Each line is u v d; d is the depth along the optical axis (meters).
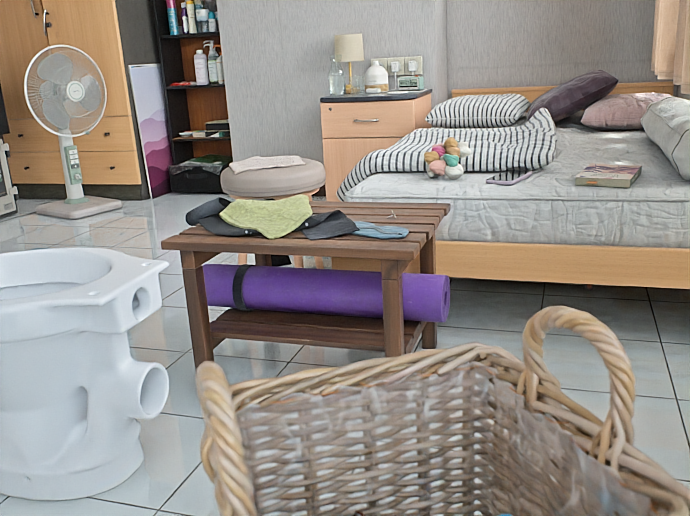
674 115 1.906
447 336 1.834
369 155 2.037
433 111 2.879
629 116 2.530
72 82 3.404
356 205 1.709
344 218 1.531
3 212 3.597
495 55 3.519
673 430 1.343
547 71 3.463
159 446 1.393
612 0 3.279
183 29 3.793
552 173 1.875
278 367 1.712
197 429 1.448
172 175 3.938
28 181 4.057
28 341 1.104
